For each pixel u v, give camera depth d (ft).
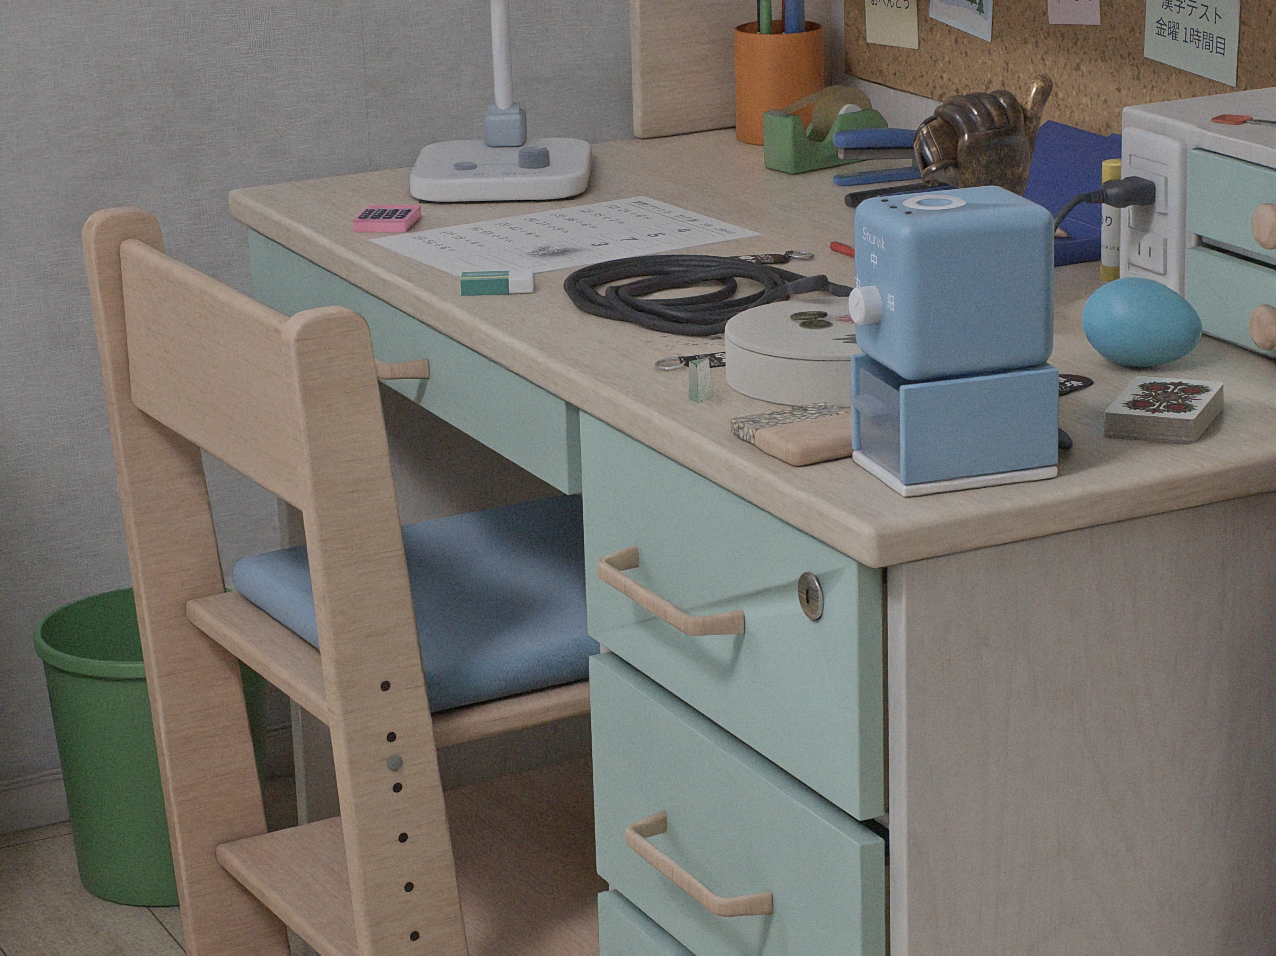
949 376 6.467
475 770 9.893
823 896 6.517
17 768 10.858
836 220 8.543
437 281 8.030
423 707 7.727
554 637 8.086
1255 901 6.743
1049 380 6.256
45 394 10.569
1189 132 7.213
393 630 7.635
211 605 8.746
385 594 7.600
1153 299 6.974
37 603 10.740
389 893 7.808
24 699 10.806
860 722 6.267
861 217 6.262
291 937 10.030
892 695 6.253
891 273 6.144
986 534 6.180
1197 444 6.512
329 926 8.493
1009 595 6.261
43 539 10.693
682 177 9.121
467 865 8.839
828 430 6.525
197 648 8.866
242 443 7.899
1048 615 6.315
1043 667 6.342
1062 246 7.965
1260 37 7.898
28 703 10.816
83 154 10.421
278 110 10.678
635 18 9.547
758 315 7.127
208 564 8.820
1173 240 7.296
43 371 10.546
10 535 10.638
